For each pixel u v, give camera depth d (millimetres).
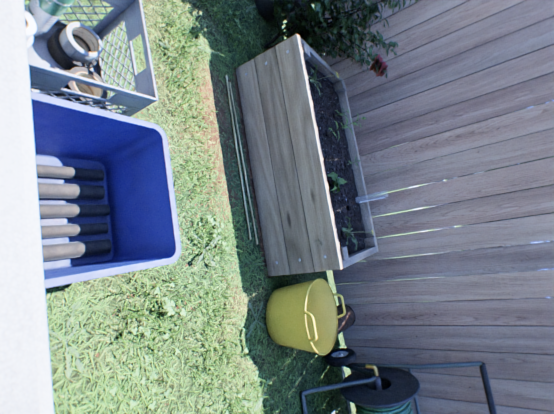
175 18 1439
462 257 1800
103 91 938
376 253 2063
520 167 1663
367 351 2086
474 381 1761
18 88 209
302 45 1584
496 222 1715
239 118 1714
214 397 1188
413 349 1934
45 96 643
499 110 1715
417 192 1934
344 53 2191
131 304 991
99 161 984
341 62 2213
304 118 1528
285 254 1576
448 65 1851
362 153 2122
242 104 1739
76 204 881
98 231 915
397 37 2010
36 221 204
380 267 2048
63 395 794
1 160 194
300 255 1530
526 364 1638
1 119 198
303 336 1396
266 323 1531
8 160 197
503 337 1691
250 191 1660
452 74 1839
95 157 953
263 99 1663
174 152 1271
